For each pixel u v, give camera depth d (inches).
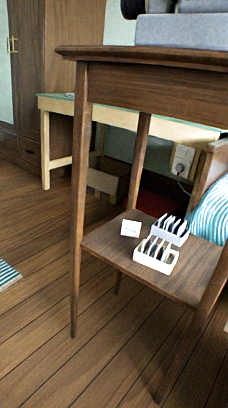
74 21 64.72
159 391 25.75
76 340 33.43
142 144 28.21
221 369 31.24
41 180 80.98
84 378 28.84
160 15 14.72
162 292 20.76
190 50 11.54
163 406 26.77
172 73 13.61
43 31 59.96
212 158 31.57
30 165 84.09
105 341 33.80
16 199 67.81
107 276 45.60
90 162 80.31
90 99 17.72
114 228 28.20
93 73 16.74
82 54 15.39
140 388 28.40
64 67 68.84
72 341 33.21
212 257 25.17
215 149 30.58
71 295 29.05
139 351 32.88
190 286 21.18
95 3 67.43
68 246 52.19
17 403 25.47
